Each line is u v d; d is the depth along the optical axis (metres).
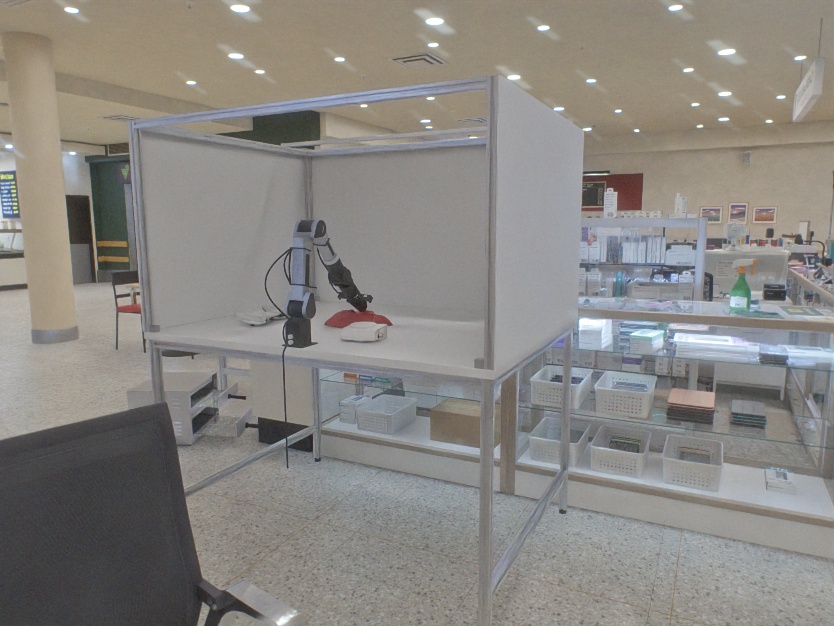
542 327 2.111
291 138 11.082
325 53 7.250
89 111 9.493
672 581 2.227
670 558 2.380
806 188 12.638
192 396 3.775
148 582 1.097
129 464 1.105
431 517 2.727
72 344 6.782
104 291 12.302
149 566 1.105
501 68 7.999
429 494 2.960
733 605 2.084
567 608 2.075
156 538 1.125
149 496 1.126
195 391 3.679
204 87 8.988
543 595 2.149
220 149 2.632
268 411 3.609
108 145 13.320
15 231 12.803
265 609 1.091
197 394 3.825
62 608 0.994
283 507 2.832
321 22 6.139
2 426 4.003
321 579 2.254
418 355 1.885
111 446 1.095
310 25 6.229
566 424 2.684
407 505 2.845
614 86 9.084
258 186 2.861
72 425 1.079
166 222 2.400
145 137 2.289
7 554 0.953
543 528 2.622
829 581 2.219
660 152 13.815
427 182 2.881
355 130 11.913
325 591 2.180
